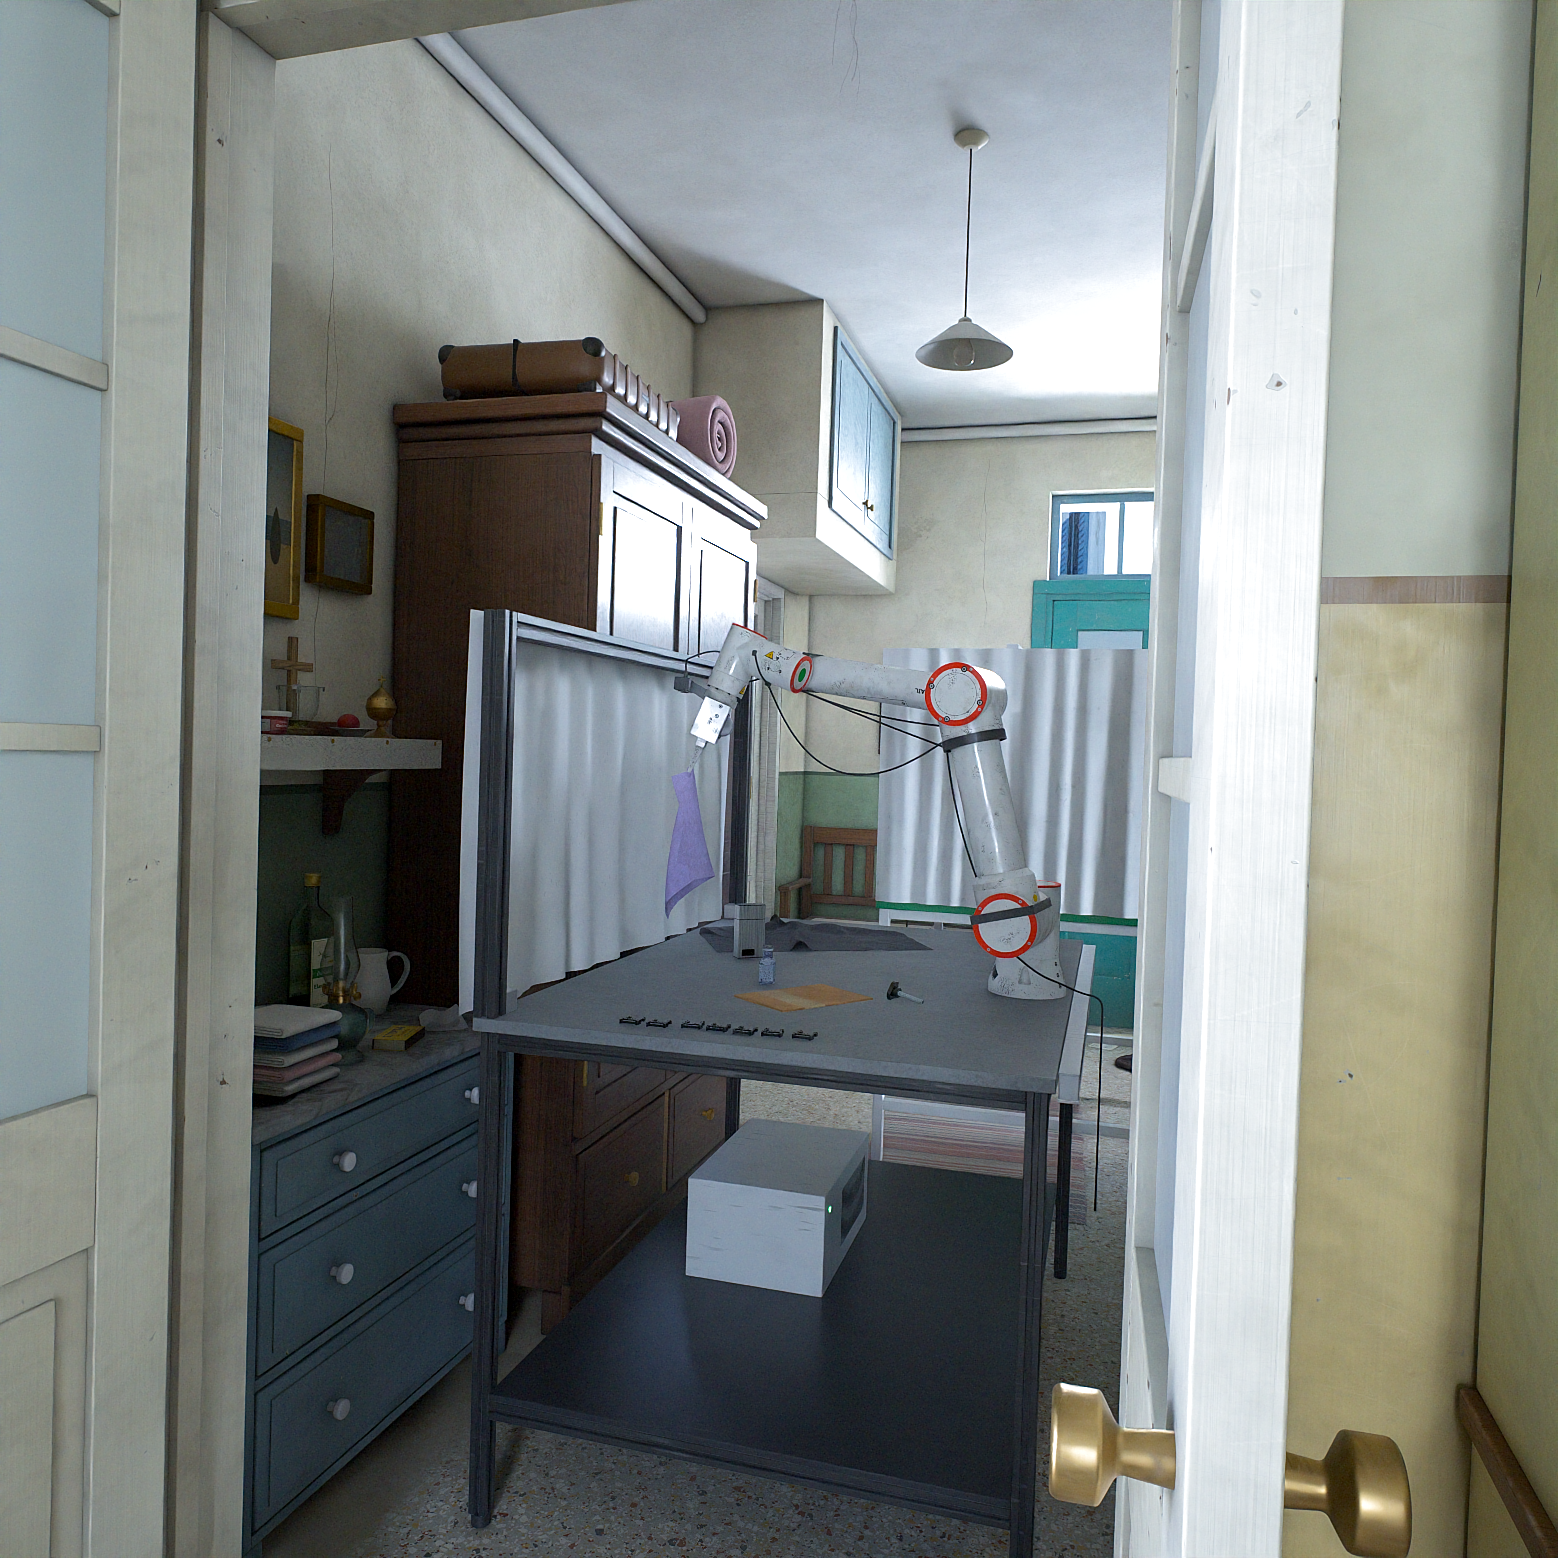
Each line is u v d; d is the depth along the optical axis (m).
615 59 2.808
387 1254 2.056
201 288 1.197
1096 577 5.777
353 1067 2.047
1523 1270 0.745
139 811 1.109
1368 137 0.853
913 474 5.932
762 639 2.378
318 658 2.424
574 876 2.311
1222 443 0.425
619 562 2.621
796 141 3.158
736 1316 2.205
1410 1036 0.851
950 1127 4.071
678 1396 1.927
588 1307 2.222
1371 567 0.855
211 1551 1.288
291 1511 1.844
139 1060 1.120
